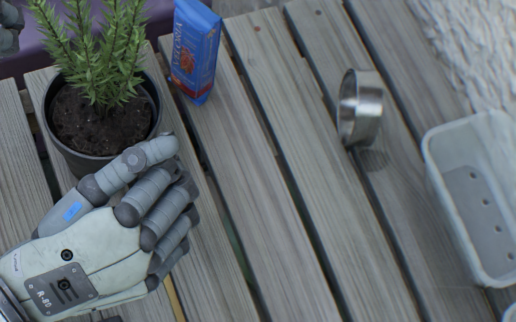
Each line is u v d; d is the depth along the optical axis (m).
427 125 0.785
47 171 1.314
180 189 0.619
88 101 0.736
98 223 0.595
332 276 0.738
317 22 0.842
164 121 0.808
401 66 0.814
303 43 0.835
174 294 1.068
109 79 0.652
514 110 0.766
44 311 0.619
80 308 0.628
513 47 0.740
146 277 0.619
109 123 0.726
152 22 1.012
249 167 0.781
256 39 0.838
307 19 0.844
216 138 0.796
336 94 0.806
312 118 0.797
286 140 0.790
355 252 0.738
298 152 0.784
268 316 0.727
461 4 0.809
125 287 0.615
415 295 0.726
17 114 0.822
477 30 0.794
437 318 0.706
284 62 0.825
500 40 0.758
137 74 0.744
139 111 0.731
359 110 0.726
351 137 0.742
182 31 0.738
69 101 0.739
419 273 0.725
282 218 0.758
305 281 0.731
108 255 0.597
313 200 0.763
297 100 0.807
